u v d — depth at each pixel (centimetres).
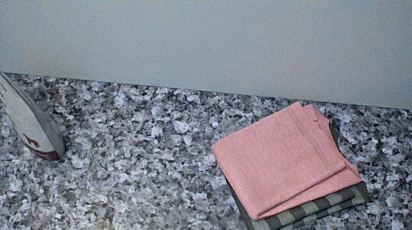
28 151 81.1
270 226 73.6
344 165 77.2
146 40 75.4
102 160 80.3
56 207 76.8
